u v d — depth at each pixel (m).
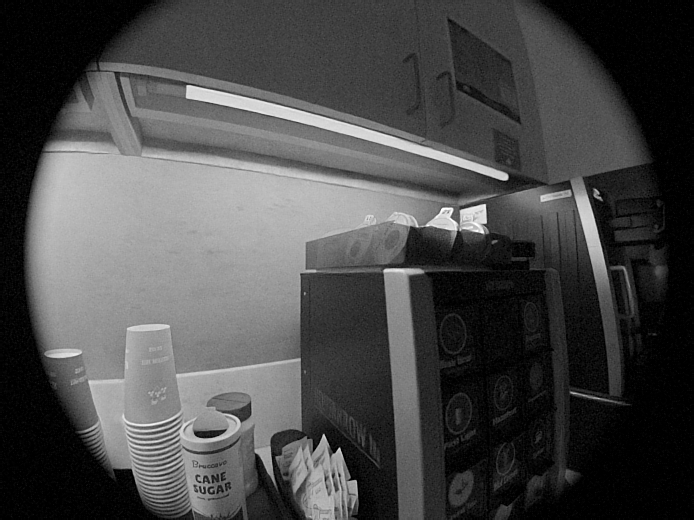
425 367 0.240
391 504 0.291
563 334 0.380
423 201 0.894
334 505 0.309
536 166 0.687
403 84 0.464
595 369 0.443
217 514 0.308
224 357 0.580
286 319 0.652
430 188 0.903
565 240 0.503
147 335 0.369
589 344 0.457
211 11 0.310
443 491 0.231
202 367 0.556
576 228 0.486
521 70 0.702
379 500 0.311
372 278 0.339
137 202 0.514
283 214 0.662
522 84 0.694
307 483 0.360
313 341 0.493
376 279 0.331
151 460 0.345
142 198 0.519
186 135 0.528
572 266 0.490
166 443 0.360
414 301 0.245
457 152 0.536
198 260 0.566
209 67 0.310
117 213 0.495
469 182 0.731
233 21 0.325
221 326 0.581
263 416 0.592
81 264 0.460
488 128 0.584
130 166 0.509
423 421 0.230
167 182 0.543
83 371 0.339
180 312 0.543
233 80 0.324
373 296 0.336
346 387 0.388
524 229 0.575
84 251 0.463
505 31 0.685
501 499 0.283
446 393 0.264
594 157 0.614
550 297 0.385
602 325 0.440
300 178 0.685
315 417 0.481
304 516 0.370
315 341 0.486
